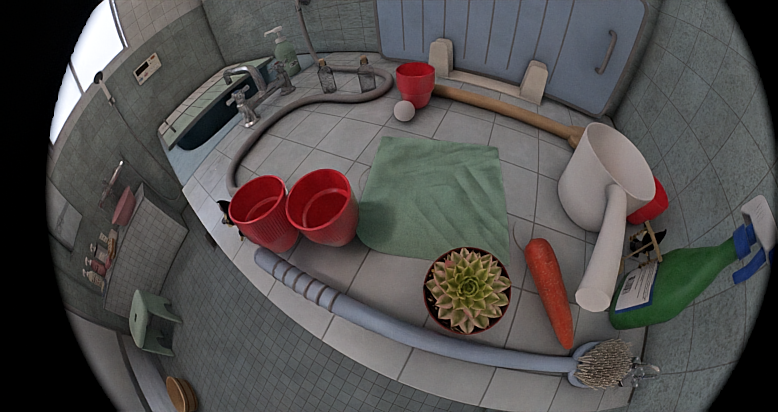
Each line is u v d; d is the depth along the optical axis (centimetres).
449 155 35.9
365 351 19.8
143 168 61.2
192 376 39.7
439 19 43.6
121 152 39.2
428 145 37.4
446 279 17.5
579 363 14.1
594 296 9.5
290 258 26.3
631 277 18.4
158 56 44.1
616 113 43.1
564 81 41.6
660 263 13.4
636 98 32.0
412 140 38.2
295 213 22.4
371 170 34.4
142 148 57.2
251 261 25.7
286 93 53.2
